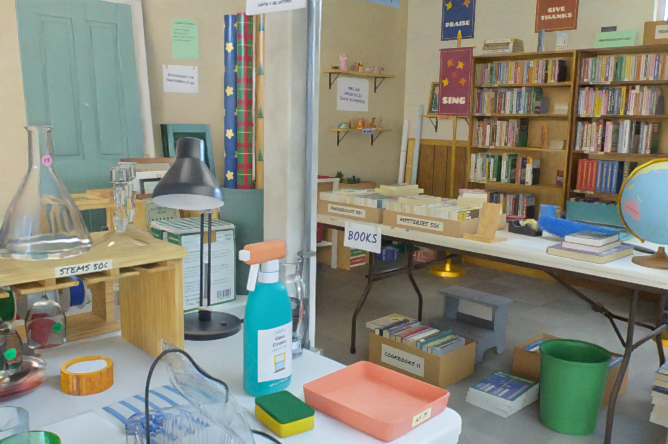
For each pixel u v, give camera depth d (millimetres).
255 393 1085
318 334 3568
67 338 1328
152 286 1233
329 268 5168
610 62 4418
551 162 5102
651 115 4241
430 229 2750
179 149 1166
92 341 1342
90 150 3795
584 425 2448
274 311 1077
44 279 990
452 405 2705
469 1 5490
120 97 3942
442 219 2697
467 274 5067
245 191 1655
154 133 4296
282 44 1440
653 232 2123
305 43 1453
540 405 2573
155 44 4211
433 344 2929
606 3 4663
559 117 5013
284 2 1414
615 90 4419
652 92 4243
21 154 3700
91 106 3798
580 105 4611
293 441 944
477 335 3169
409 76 6073
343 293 4429
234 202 1670
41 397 1068
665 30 4128
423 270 5171
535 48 5109
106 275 1068
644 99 4281
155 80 4248
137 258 1092
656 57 4194
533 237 2708
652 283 2086
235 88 1670
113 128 3903
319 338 3503
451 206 2813
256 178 1703
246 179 1675
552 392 2472
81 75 3754
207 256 1581
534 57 5020
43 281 995
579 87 4604
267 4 1458
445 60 4871
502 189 5454
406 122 6098
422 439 958
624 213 2210
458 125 5724
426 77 5928
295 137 1471
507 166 5095
